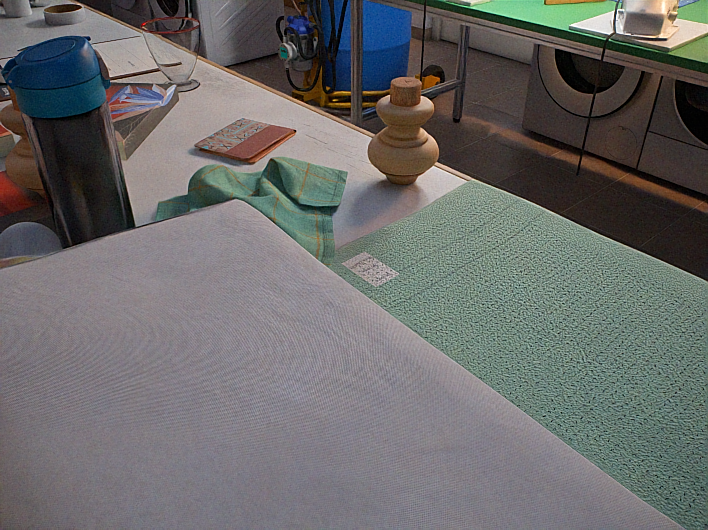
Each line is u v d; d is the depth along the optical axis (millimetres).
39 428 307
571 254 660
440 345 547
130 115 906
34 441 301
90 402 322
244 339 361
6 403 318
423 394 330
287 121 957
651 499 424
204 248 450
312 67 3159
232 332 367
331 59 3057
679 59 1676
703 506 420
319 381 334
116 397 325
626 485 432
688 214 2502
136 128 874
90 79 512
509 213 727
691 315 580
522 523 272
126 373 339
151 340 360
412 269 639
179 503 274
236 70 3915
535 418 481
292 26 3022
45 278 416
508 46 4038
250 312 385
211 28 3766
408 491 280
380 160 756
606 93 2706
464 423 316
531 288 614
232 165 838
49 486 280
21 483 281
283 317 382
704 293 604
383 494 278
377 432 307
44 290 402
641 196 2620
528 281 623
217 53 3863
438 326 568
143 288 407
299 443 299
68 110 506
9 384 328
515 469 296
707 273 2182
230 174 762
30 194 719
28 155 668
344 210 742
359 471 287
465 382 341
